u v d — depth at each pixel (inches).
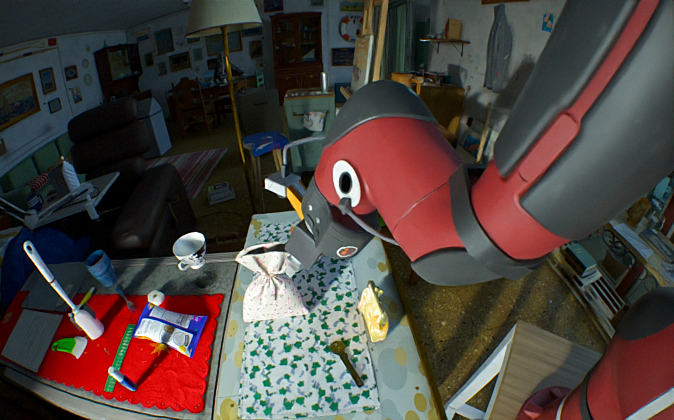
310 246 13.41
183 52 173.82
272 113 107.13
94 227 44.95
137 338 20.62
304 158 91.67
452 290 54.70
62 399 13.29
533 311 47.93
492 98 79.36
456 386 37.80
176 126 184.12
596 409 7.14
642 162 2.14
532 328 18.61
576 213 3.32
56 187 35.26
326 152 10.08
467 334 45.74
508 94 70.64
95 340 19.46
